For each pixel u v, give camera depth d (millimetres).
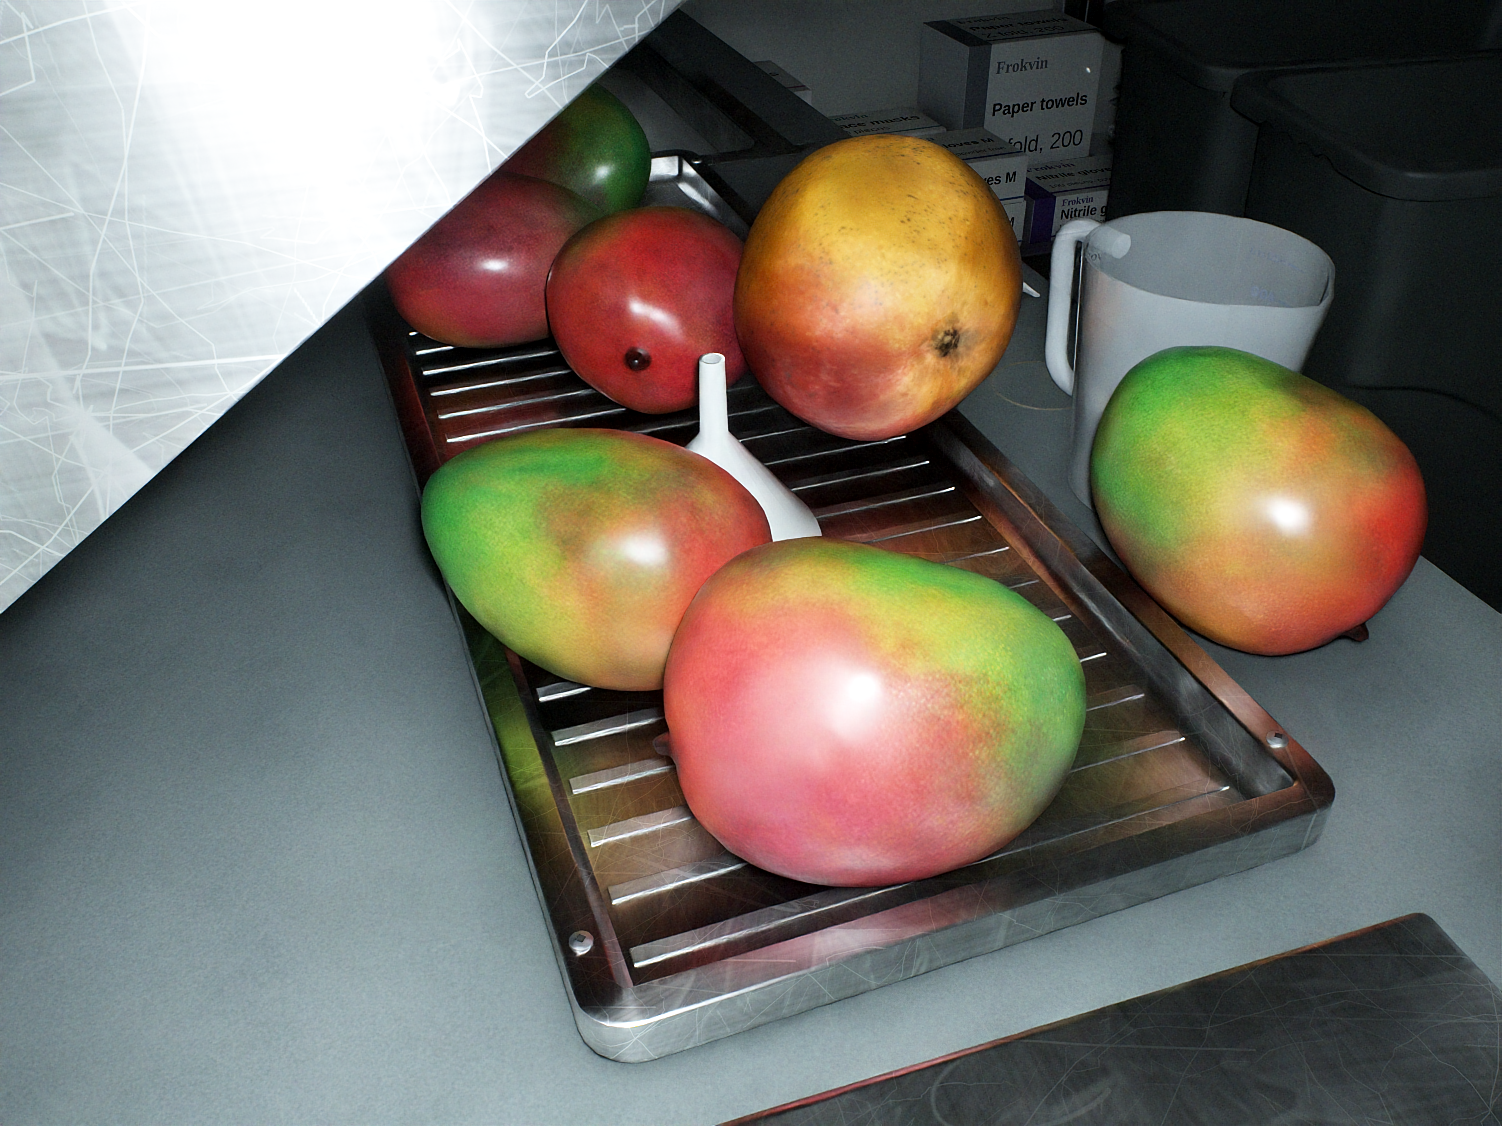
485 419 629
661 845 409
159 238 209
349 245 220
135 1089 349
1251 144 1264
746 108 1035
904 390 539
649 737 449
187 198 208
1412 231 1025
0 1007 370
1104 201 1708
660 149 1070
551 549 409
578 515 407
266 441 624
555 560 408
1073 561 507
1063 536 515
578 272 578
